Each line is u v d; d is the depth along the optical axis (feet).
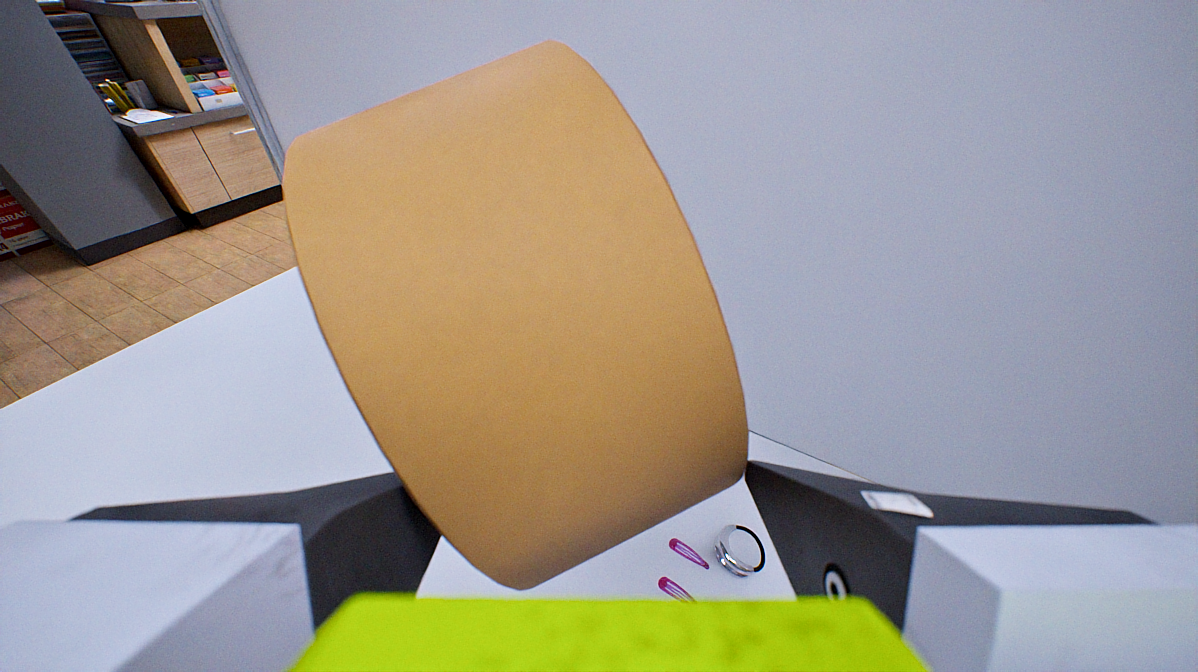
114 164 6.669
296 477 1.693
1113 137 0.896
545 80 0.285
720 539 1.498
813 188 1.243
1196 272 0.952
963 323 1.259
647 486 0.307
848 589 0.211
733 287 1.566
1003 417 1.362
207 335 2.294
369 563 0.219
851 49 1.022
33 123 5.819
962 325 1.263
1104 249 1.008
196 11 6.628
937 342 1.327
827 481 0.267
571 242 0.249
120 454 1.733
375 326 0.238
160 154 6.908
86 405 1.910
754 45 1.111
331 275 0.241
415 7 1.517
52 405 1.901
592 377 0.257
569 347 0.251
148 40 6.413
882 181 1.150
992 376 1.306
